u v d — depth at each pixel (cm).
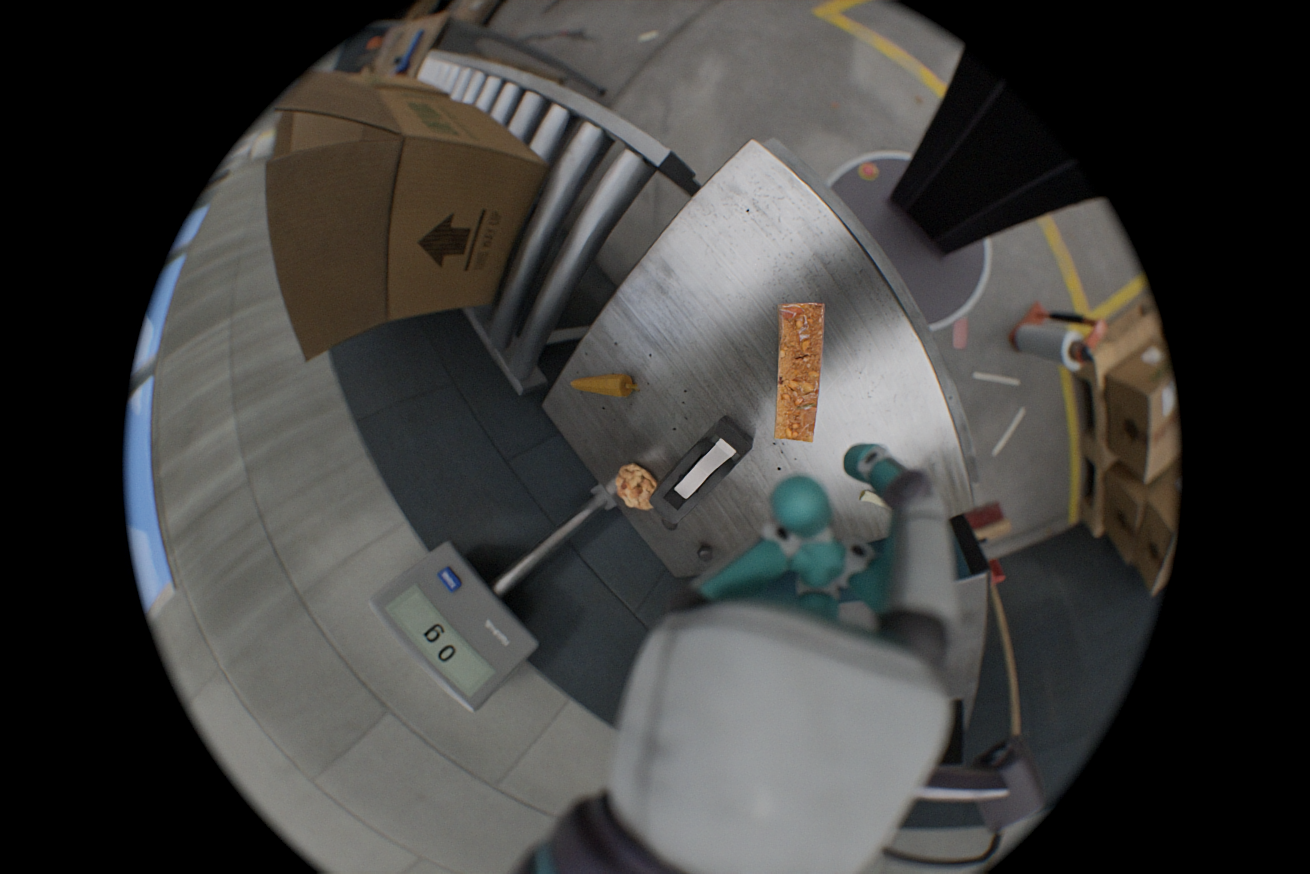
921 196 24.0
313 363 27.8
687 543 45.4
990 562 22.7
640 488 40.5
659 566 65.2
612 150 72.7
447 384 47.2
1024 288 28.8
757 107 42.8
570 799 27.8
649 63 40.3
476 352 54.3
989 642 46.2
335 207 8.8
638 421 37.8
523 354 44.4
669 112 54.7
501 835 17.3
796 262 18.6
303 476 23.9
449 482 41.8
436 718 24.4
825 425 24.6
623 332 31.7
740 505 35.5
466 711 27.8
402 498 35.2
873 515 25.6
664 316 28.0
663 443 37.4
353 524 28.2
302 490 23.3
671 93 48.7
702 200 19.2
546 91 15.6
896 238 38.5
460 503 41.8
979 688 37.7
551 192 25.1
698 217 20.3
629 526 64.4
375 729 17.4
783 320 21.0
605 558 56.8
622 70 45.0
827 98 30.3
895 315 16.2
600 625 49.4
